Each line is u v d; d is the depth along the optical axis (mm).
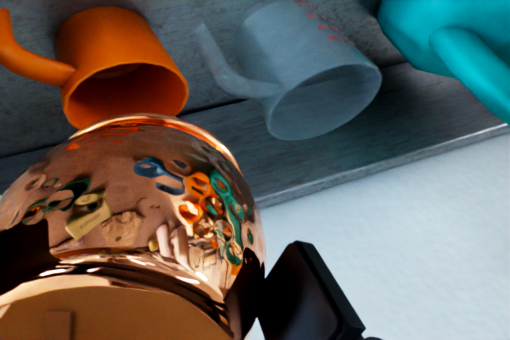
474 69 282
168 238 107
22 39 263
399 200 373
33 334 106
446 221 365
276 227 351
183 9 287
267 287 144
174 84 282
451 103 412
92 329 107
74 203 110
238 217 131
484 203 378
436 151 390
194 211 118
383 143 379
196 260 108
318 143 374
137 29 256
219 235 118
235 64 353
